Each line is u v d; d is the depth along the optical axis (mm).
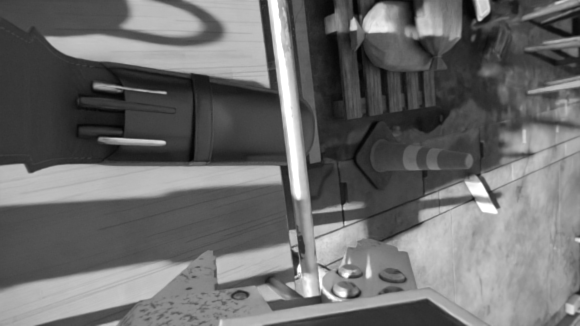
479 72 2147
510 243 2539
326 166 1507
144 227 222
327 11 1453
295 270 901
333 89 1500
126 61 209
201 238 243
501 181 2398
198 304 73
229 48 246
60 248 197
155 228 225
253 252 268
